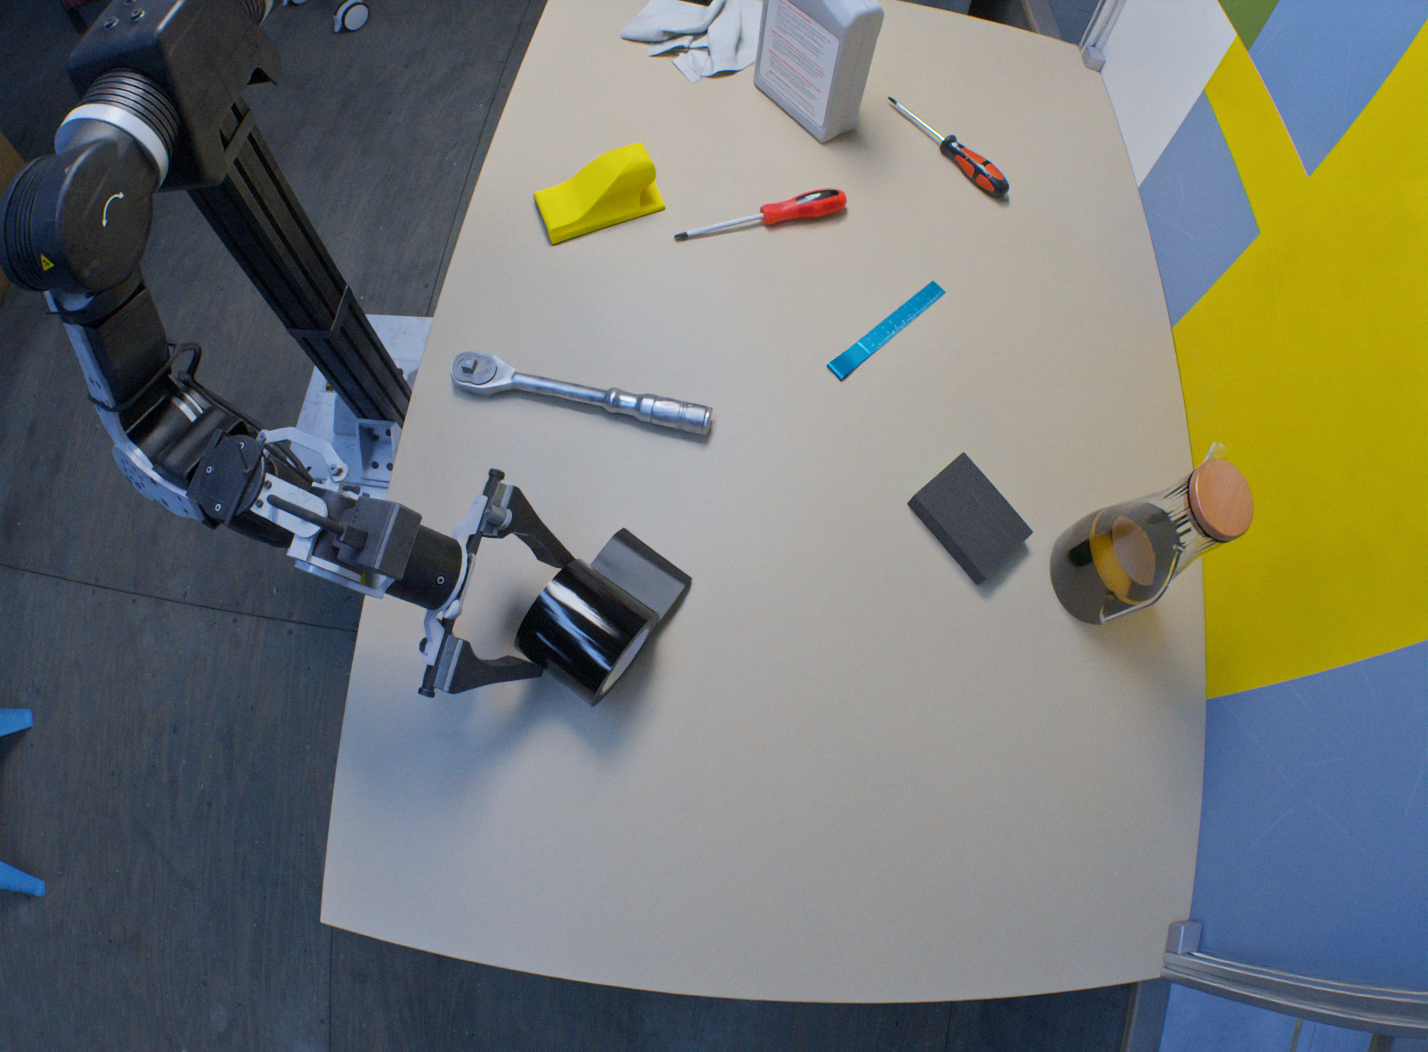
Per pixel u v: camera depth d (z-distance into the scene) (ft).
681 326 2.569
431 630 1.833
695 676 2.214
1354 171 1.461
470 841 2.047
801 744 2.155
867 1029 4.082
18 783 4.320
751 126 2.877
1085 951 1.933
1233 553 2.151
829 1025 4.097
